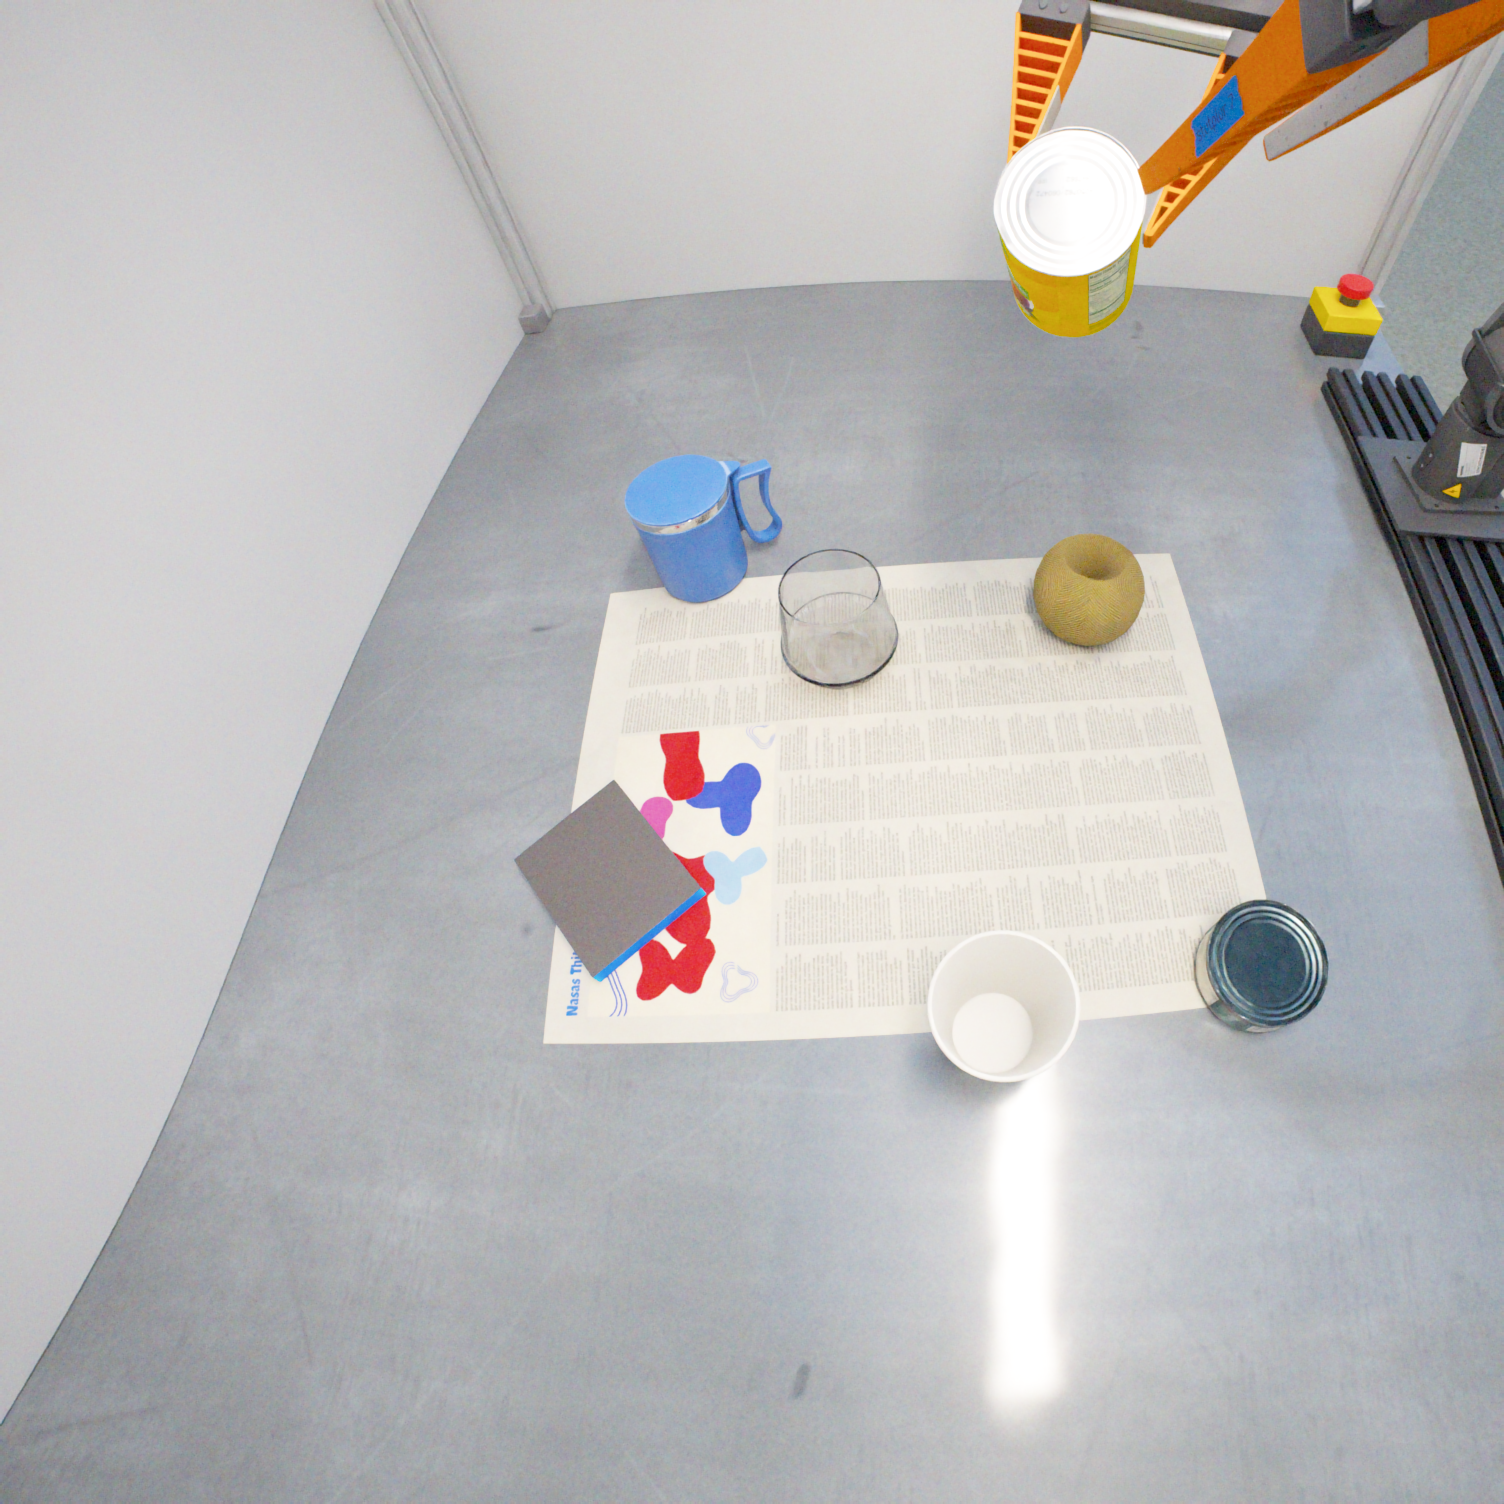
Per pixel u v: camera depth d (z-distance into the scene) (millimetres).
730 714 605
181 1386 402
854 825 558
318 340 582
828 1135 464
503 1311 416
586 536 709
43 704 404
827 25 651
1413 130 702
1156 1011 489
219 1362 406
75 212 420
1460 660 569
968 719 594
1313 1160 440
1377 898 514
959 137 738
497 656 647
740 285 907
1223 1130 452
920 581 659
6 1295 397
